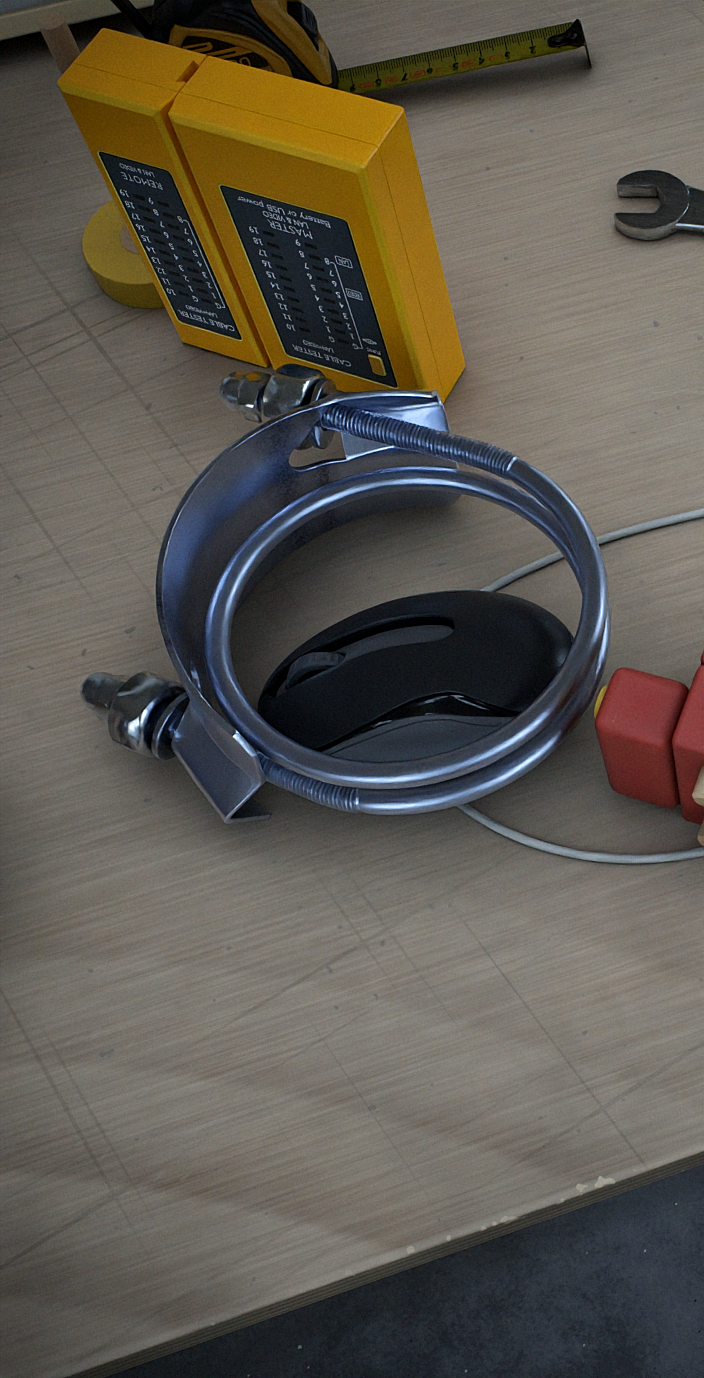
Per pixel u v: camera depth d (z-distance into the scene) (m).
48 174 0.532
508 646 0.394
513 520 0.458
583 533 0.406
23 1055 0.382
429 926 0.397
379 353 0.454
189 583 0.405
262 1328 1.099
